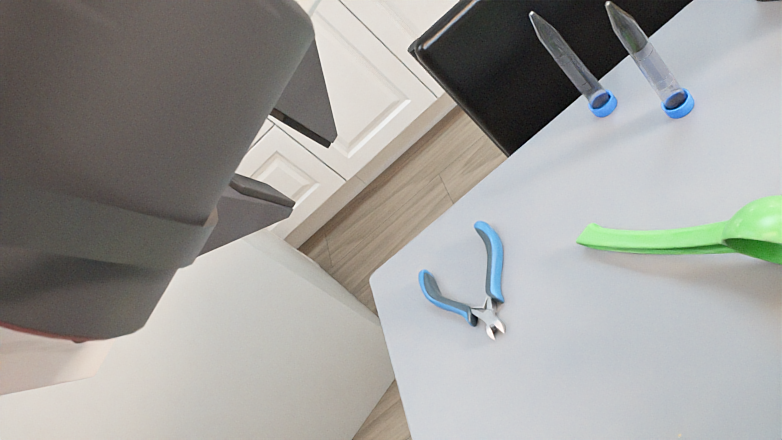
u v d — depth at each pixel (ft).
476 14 2.221
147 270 0.246
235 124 0.244
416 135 7.221
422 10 6.102
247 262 4.630
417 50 2.298
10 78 0.200
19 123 0.203
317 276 5.821
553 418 1.540
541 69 2.342
